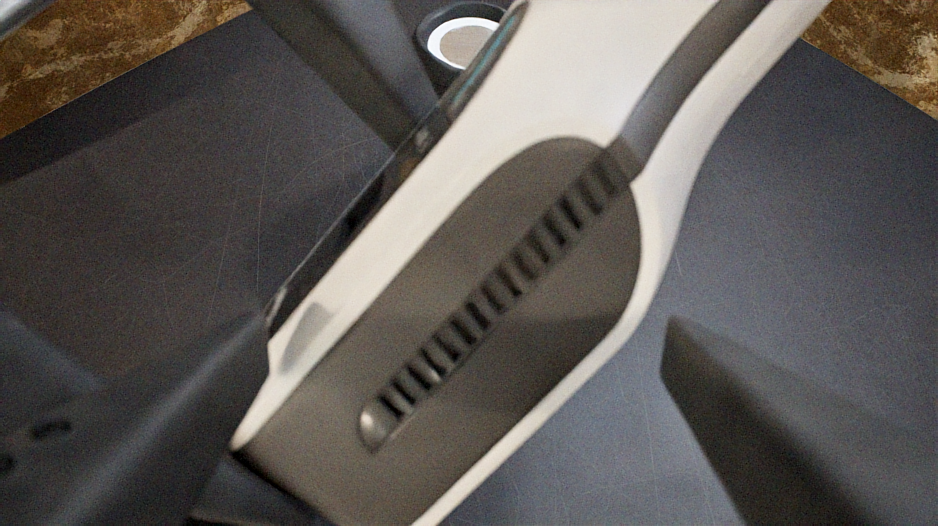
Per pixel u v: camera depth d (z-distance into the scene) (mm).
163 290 436
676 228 112
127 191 485
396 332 106
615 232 104
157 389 73
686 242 480
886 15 560
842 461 58
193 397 75
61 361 93
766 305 450
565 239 106
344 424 111
